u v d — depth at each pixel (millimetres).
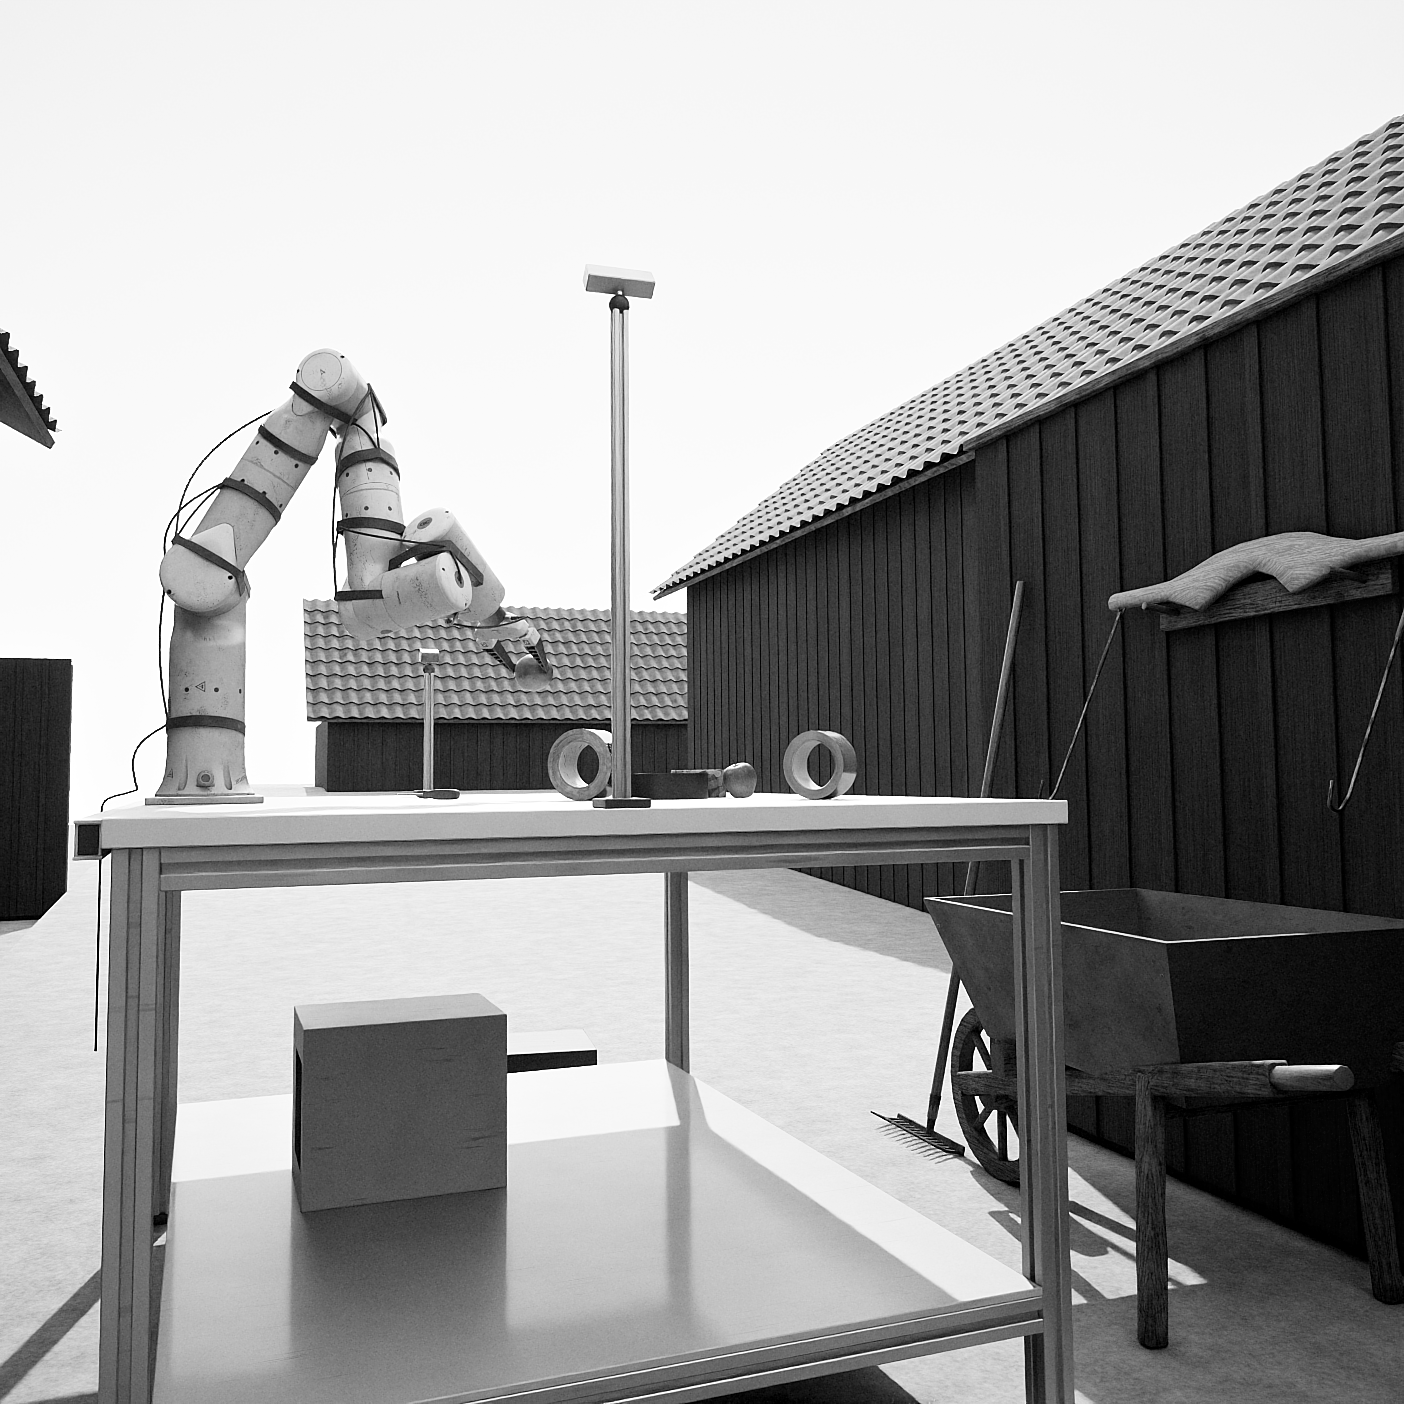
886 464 9138
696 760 12767
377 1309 1697
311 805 1937
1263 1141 2675
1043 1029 1780
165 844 1382
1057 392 6877
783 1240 1935
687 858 1608
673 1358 1556
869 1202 2104
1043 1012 1782
